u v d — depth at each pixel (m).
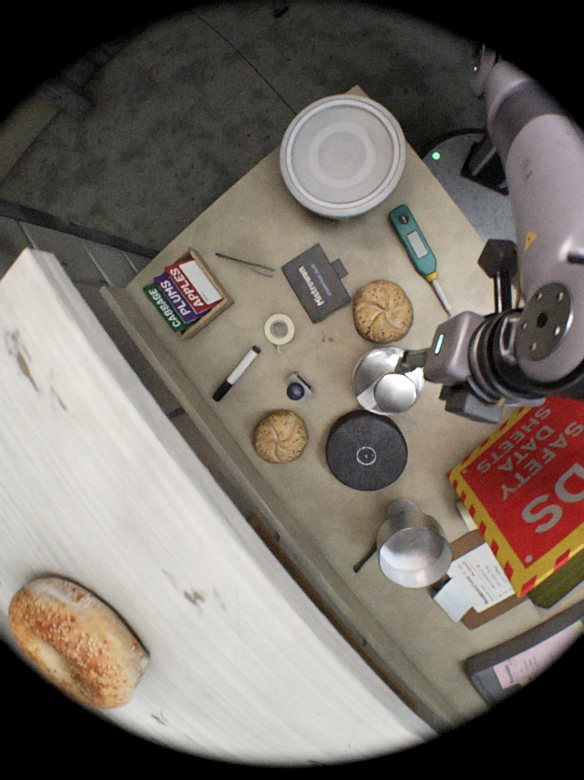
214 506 0.165
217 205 0.606
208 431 0.618
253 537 0.175
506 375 0.192
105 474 0.168
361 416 0.563
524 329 0.164
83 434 0.167
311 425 0.644
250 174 0.587
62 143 1.566
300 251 0.595
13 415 0.174
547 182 0.169
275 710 0.179
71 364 0.161
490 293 0.551
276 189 0.584
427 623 0.673
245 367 0.633
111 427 0.163
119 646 0.168
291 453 0.612
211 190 1.481
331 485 0.657
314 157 0.463
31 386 0.168
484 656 0.648
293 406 0.644
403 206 0.534
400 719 0.169
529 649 0.635
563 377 0.141
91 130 1.528
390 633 0.692
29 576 0.196
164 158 1.492
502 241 0.244
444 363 0.241
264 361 0.640
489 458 0.540
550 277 0.153
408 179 0.544
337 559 0.682
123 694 0.161
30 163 1.617
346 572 0.684
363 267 0.581
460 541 0.628
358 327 0.566
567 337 0.134
